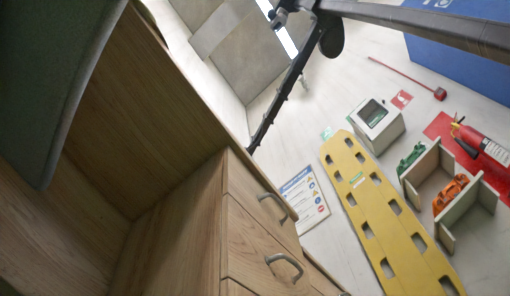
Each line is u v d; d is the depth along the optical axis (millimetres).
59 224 466
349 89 2404
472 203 777
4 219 336
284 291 382
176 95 542
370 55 2464
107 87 528
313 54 3725
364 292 1002
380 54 2317
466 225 762
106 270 516
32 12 177
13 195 383
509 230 573
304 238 1616
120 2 206
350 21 3440
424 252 848
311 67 3477
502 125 828
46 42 192
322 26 793
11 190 383
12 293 340
